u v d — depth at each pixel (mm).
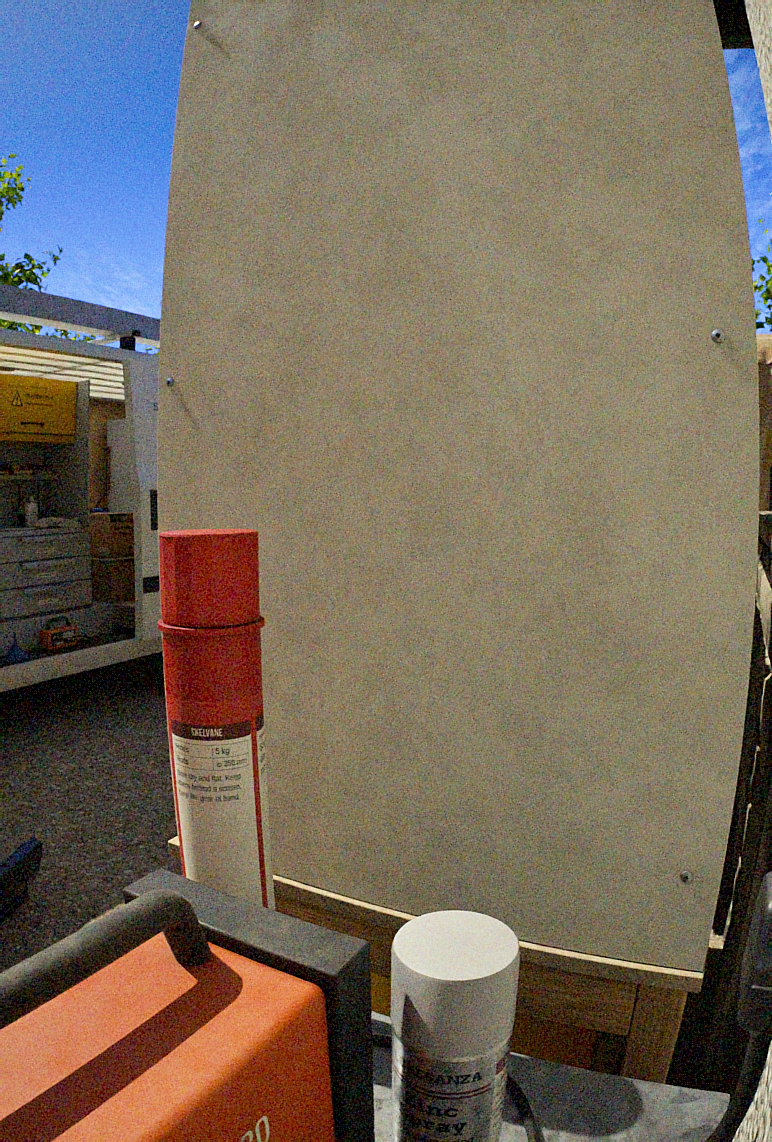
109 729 3395
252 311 628
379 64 544
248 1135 228
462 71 511
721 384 457
